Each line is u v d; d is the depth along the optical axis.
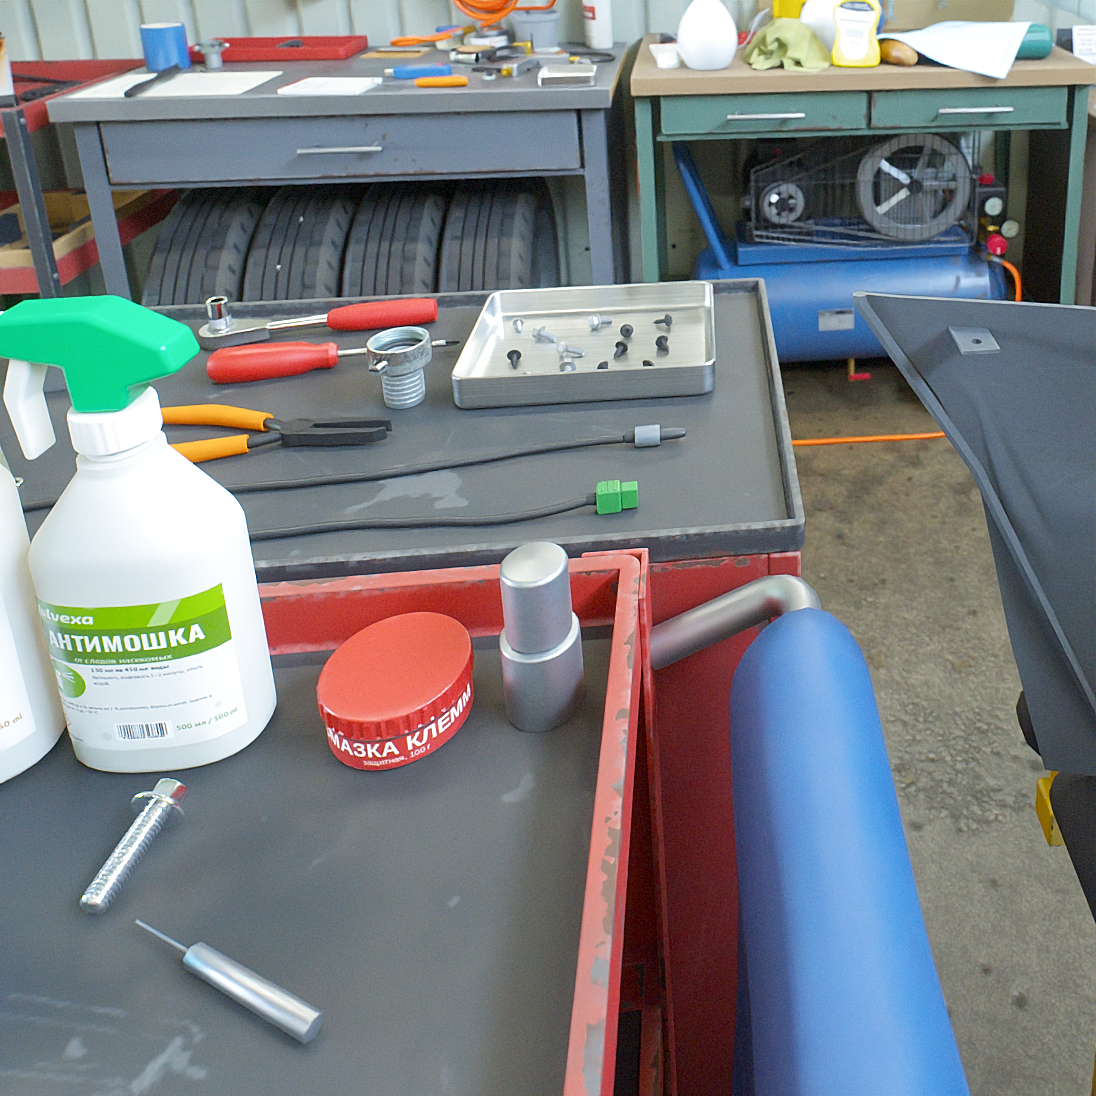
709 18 1.926
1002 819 1.347
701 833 0.683
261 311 0.949
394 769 0.497
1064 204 2.366
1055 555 0.625
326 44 2.306
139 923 0.419
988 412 0.605
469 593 0.582
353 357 0.870
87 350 0.450
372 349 0.769
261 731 0.516
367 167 1.893
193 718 0.488
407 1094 0.365
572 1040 0.350
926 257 2.318
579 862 0.451
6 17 2.229
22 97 2.036
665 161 2.509
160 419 0.481
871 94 1.992
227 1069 0.372
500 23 2.381
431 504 0.668
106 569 0.461
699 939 0.707
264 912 0.429
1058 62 2.051
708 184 2.539
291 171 1.877
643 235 2.007
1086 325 0.577
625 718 0.484
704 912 0.701
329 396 0.805
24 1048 0.378
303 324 0.904
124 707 0.481
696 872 0.691
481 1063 0.374
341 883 0.441
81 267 1.938
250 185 1.886
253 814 0.473
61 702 0.490
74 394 0.456
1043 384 0.596
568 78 1.889
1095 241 2.184
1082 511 0.610
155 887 0.439
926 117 2.011
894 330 0.594
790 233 2.271
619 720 0.483
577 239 2.532
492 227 2.014
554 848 0.457
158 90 1.857
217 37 2.297
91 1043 0.380
